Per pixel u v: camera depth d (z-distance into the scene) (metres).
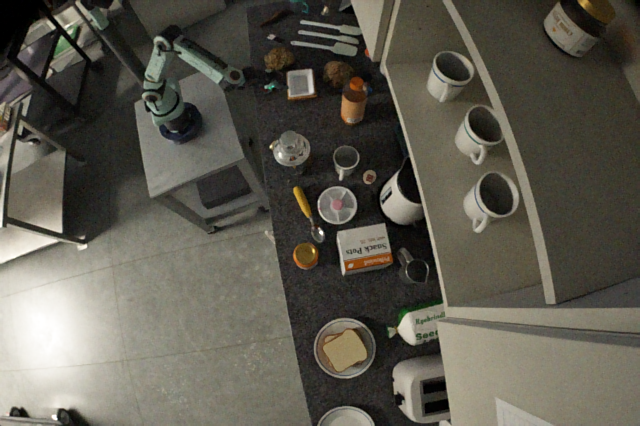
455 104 0.632
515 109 0.314
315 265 1.089
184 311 1.969
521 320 0.348
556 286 0.298
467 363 0.480
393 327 1.050
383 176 1.147
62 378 1.888
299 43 1.181
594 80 0.326
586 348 0.213
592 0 0.233
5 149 1.166
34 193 1.748
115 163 2.035
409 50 0.594
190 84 1.255
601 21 0.243
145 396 1.911
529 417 0.306
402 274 1.057
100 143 2.045
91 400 1.887
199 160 1.226
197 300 1.978
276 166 1.139
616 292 0.256
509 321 0.377
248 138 1.983
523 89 0.317
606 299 0.240
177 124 1.142
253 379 1.949
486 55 0.319
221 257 2.004
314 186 1.137
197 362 1.945
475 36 0.321
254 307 1.986
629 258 0.305
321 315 1.102
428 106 0.629
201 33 2.146
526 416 0.313
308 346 1.092
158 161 1.221
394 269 1.121
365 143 1.156
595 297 0.268
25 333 1.899
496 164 0.623
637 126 0.323
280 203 1.128
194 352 1.950
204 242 2.009
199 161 1.226
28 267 1.945
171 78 1.064
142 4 1.678
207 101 1.249
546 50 0.325
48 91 1.497
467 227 0.609
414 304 1.114
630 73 0.321
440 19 0.499
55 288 1.944
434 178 0.615
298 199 1.105
